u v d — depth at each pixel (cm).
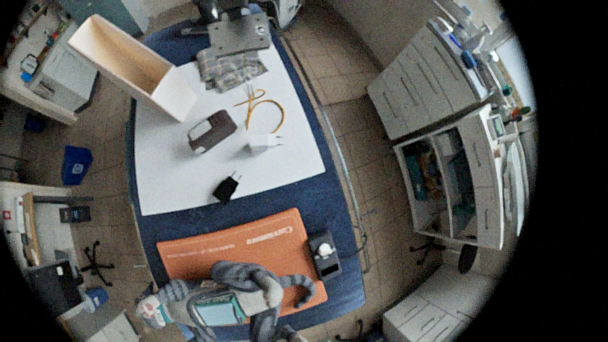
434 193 78.4
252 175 37.0
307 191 36.1
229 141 39.4
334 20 163.4
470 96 34.3
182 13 174.2
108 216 99.1
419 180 86.7
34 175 103.5
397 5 79.9
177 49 50.0
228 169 37.4
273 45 48.9
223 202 33.0
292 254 30.5
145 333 61.7
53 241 52.6
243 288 20.7
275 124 40.5
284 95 42.8
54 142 121.1
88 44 18.9
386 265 86.7
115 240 93.0
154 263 30.2
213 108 42.0
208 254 30.5
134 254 91.0
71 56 89.2
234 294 21.2
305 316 26.0
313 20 161.3
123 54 29.9
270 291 14.5
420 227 83.4
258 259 30.3
